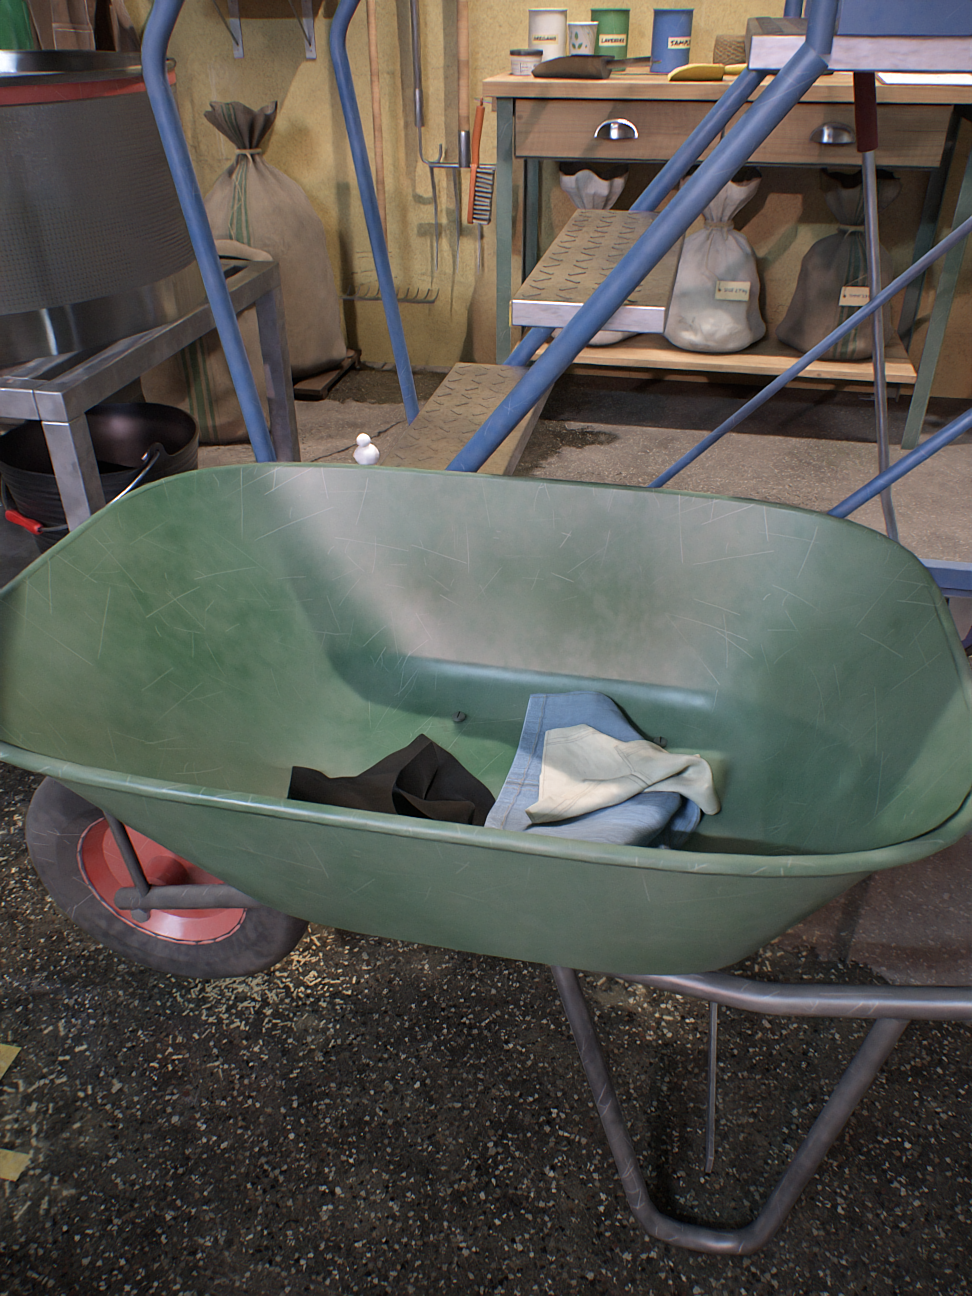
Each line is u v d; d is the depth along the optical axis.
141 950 1.226
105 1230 1.006
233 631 1.115
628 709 1.162
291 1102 1.120
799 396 3.037
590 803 1.000
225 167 3.097
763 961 1.280
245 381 1.197
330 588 1.192
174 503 1.133
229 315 1.159
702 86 2.309
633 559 1.133
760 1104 1.116
